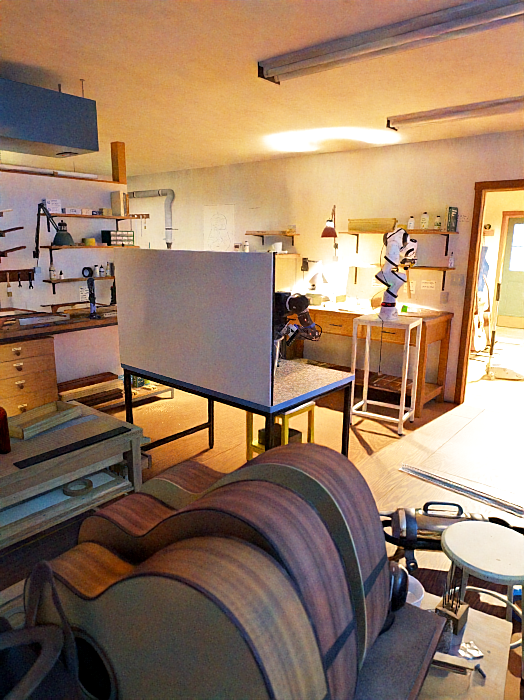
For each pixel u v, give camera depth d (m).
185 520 0.719
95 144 3.018
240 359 2.377
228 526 0.669
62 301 4.622
